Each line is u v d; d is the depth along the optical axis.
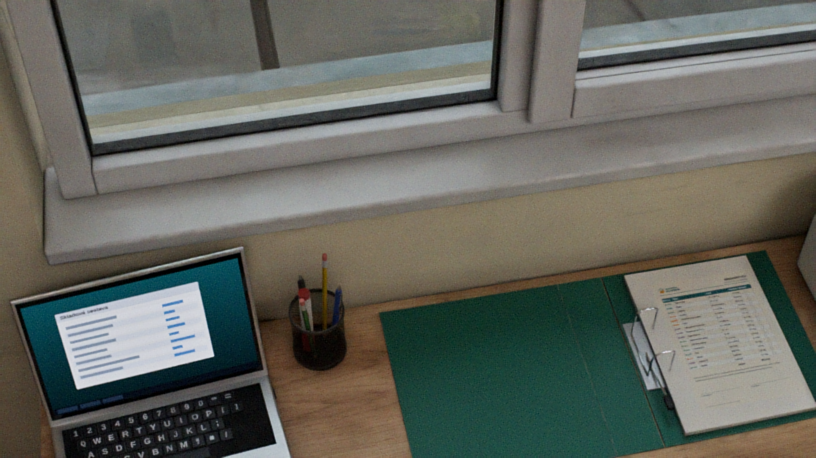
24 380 1.894
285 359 1.830
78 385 1.709
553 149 1.782
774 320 1.855
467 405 1.771
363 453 1.722
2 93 1.524
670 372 1.794
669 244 1.950
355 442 1.734
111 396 1.733
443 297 1.906
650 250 1.952
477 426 1.747
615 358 1.823
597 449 1.719
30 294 1.744
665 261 1.950
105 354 1.696
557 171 1.753
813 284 1.879
